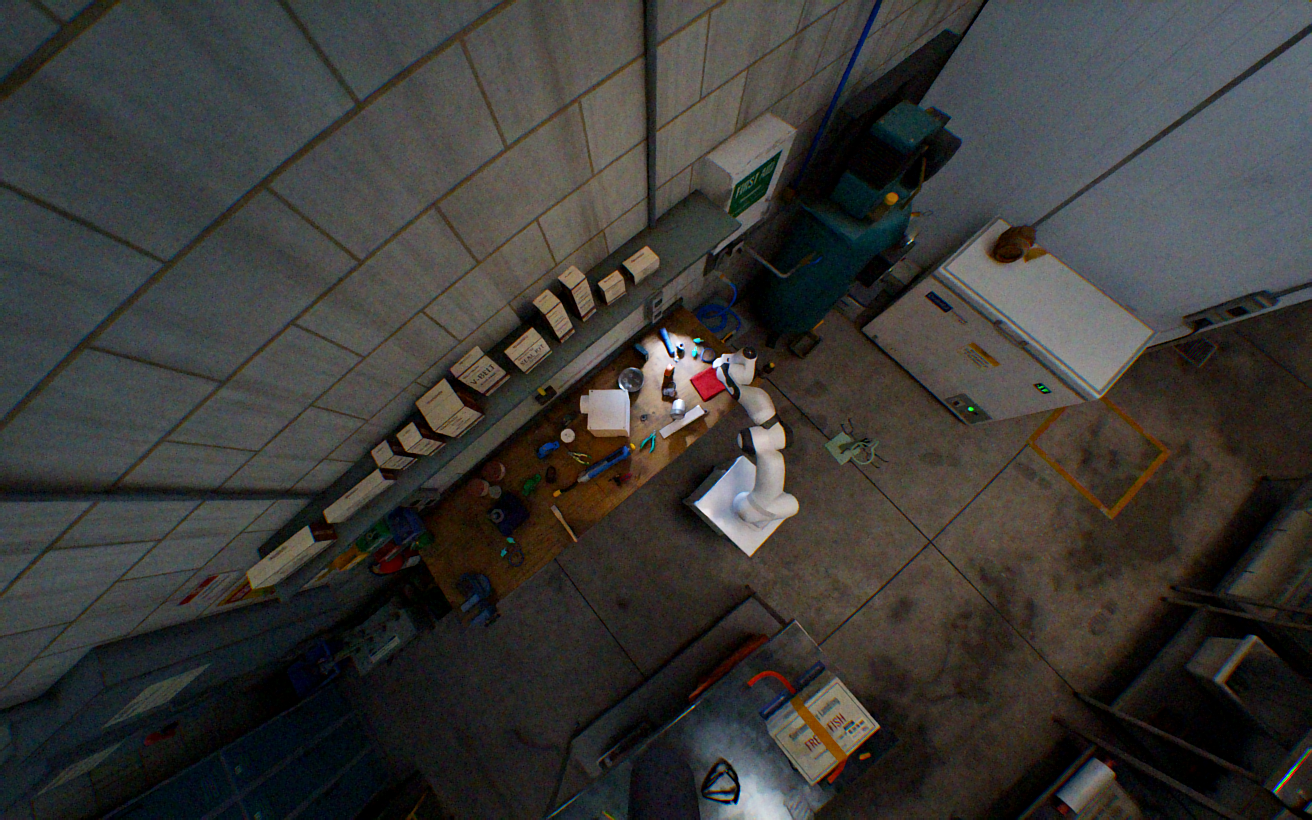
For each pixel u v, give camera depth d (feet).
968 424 7.796
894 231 4.937
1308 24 2.908
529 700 8.070
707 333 6.438
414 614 8.361
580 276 3.230
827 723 4.463
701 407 6.157
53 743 3.033
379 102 1.645
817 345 8.720
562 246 3.402
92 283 1.422
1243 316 4.575
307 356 2.488
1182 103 3.898
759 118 3.683
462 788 7.811
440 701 8.333
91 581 2.582
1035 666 6.731
